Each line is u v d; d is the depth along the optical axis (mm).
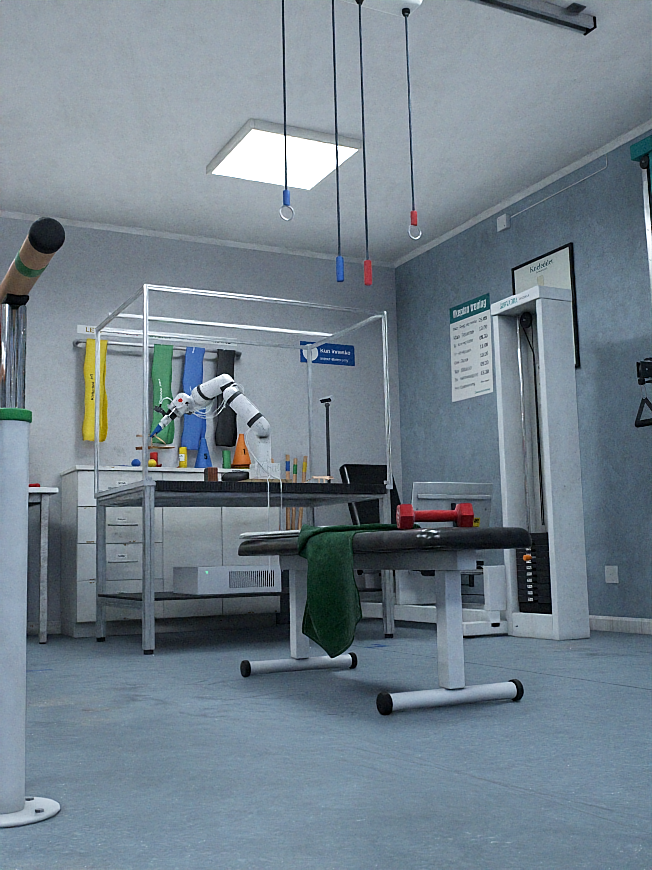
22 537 1527
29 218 5525
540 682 2866
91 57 3819
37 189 5162
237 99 4205
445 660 2431
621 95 4240
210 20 3577
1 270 5428
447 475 5952
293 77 4022
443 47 3808
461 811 1448
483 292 5683
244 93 4152
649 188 4312
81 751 1974
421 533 2306
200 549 5295
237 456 5671
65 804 1541
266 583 4499
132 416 5663
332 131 4546
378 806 1489
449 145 4731
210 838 1337
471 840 1299
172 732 2174
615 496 4640
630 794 1520
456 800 1514
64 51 3768
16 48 3734
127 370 5685
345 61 3901
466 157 4879
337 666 3302
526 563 4459
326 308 4601
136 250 5805
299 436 6138
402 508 2479
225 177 4953
